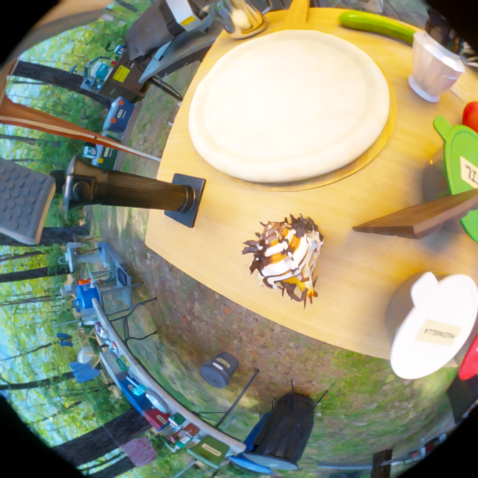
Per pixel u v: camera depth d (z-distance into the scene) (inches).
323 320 5.92
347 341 5.32
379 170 4.85
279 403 33.78
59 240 100.10
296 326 6.47
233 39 7.89
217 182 8.32
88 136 30.06
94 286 51.97
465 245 2.59
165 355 68.84
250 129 6.89
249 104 6.82
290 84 5.78
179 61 22.46
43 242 82.62
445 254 3.30
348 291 5.51
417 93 3.00
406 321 2.72
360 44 3.86
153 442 71.28
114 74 52.93
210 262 8.57
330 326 5.76
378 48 3.34
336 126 5.13
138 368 28.79
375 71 3.36
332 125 5.21
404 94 3.53
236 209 7.81
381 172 4.81
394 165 4.49
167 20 11.18
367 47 3.70
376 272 4.99
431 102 2.68
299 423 21.16
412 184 4.15
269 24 6.33
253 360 44.31
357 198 5.37
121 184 5.14
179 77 63.09
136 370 28.73
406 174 4.25
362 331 5.05
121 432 33.06
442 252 3.40
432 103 2.69
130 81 65.16
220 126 7.63
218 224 8.30
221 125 7.60
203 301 52.97
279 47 5.73
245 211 7.60
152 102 73.89
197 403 61.00
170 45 23.58
